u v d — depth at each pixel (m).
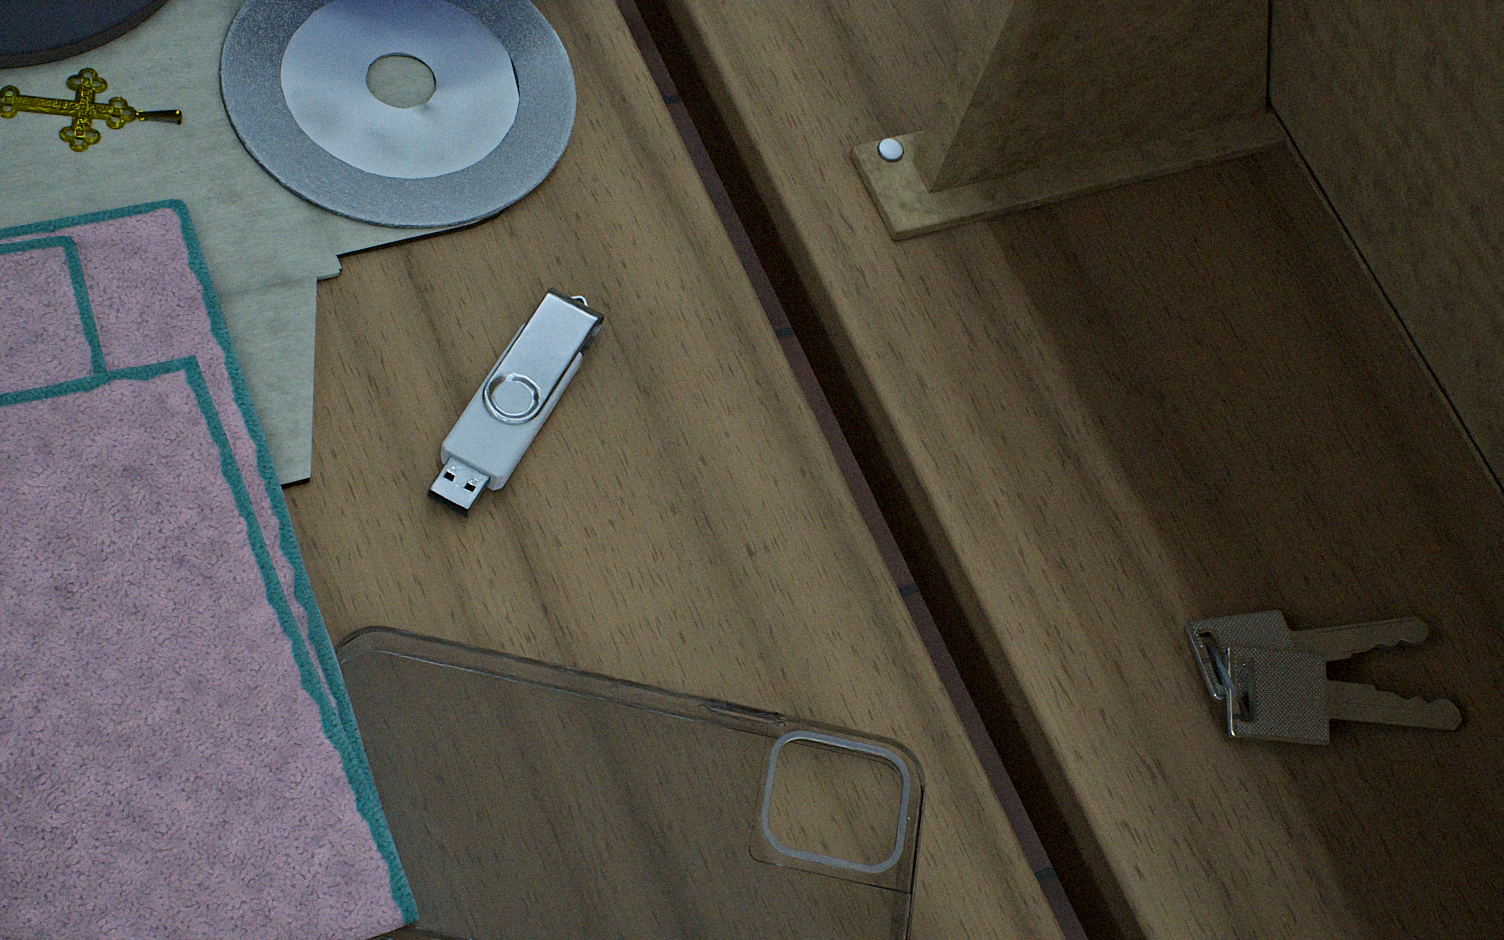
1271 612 0.678
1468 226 0.627
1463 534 0.707
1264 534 0.693
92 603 0.601
